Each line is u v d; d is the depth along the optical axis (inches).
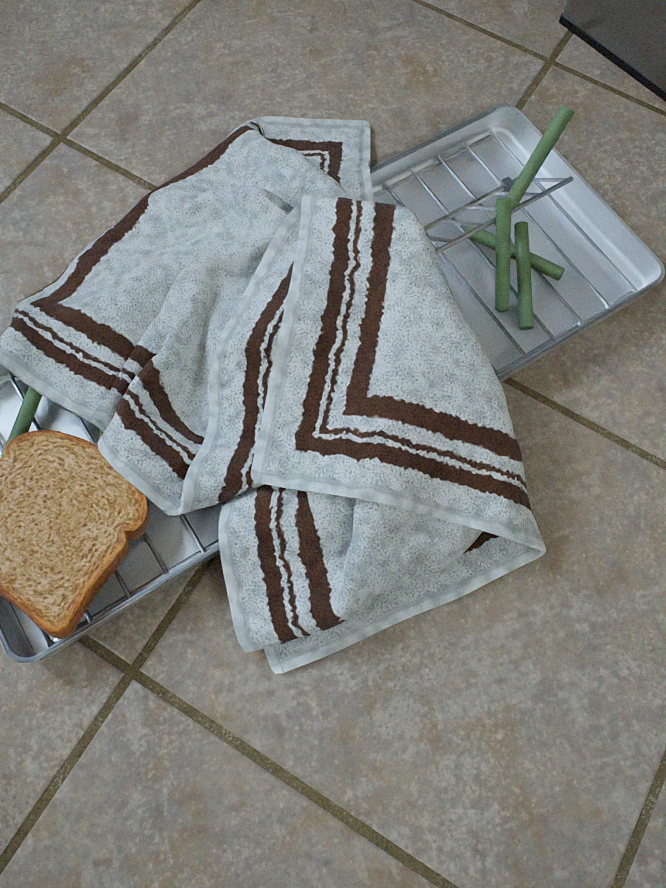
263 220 20.39
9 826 16.81
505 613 19.01
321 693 18.13
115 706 17.85
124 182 23.61
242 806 17.15
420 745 17.78
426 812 17.25
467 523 18.17
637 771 17.75
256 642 17.81
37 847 16.68
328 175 21.37
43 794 17.12
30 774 17.22
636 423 21.15
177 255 21.16
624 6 24.65
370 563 17.52
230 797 17.21
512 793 17.47
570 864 16.97
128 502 18.46
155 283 20.83
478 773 17.60
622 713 18.22
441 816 17.23
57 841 16.74
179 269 21.01
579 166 24.54
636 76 25.97
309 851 16.86
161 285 20.90
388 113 25.09
